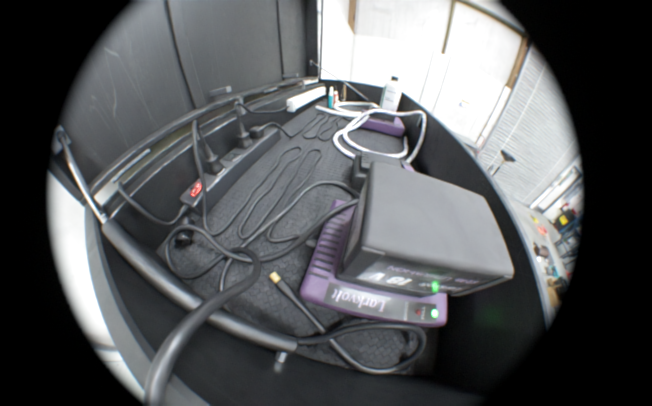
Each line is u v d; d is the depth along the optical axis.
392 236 0.066
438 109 2.123
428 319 0.092
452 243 0.060
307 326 0.128
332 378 0.070
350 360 0.097
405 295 0.110
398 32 1.507
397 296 0.113
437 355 0.086
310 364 0.090
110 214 0.095
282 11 0.332
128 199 0.113
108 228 0.053
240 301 0.141
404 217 0.073
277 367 0.068
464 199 0.083
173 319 0.057
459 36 1.053
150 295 0.060
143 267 0.062
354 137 0.427
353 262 0.080
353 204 0.182
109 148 0.111
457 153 0.178
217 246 0.166
